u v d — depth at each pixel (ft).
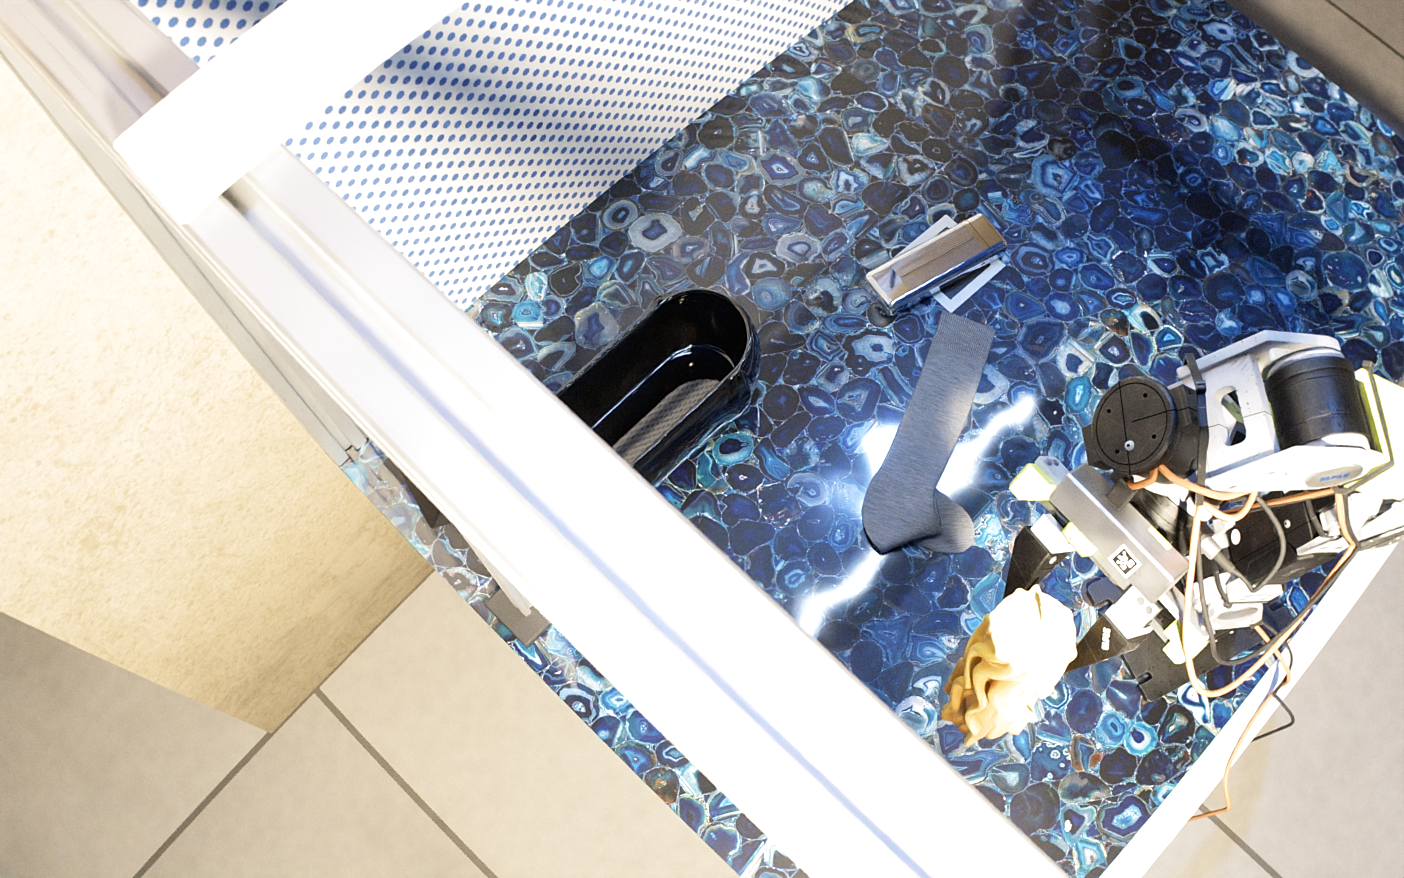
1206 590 3.180
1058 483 2.506
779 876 3.446
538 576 0.949
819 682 0.928
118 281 3.042
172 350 3.445
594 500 0.967
